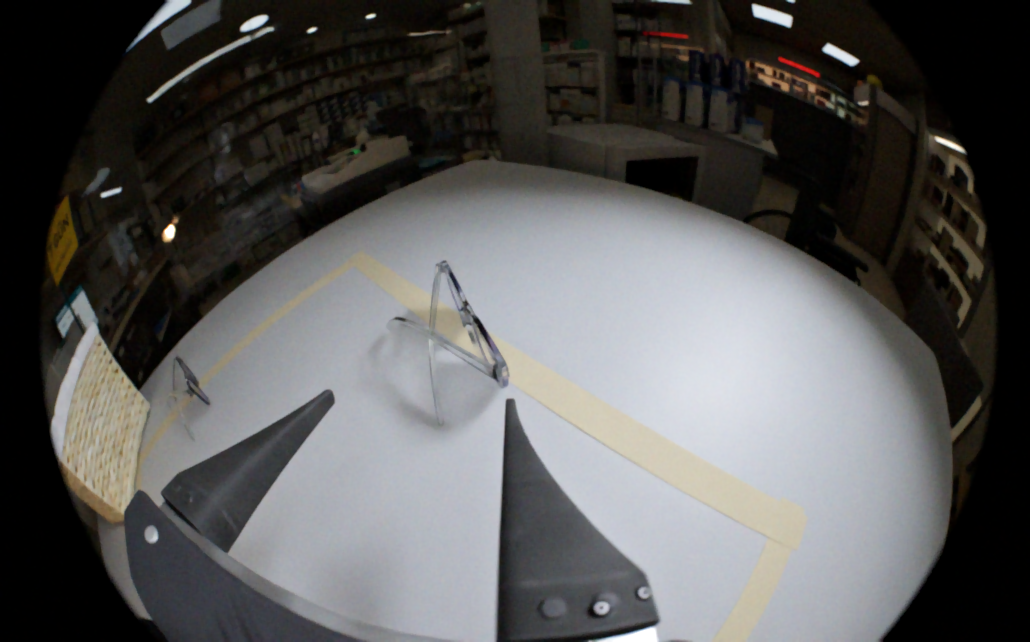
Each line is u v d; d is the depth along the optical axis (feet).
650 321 0.874
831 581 0.192
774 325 0.803
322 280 1.242
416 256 1.273
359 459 0.624
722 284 0.978
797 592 0.232
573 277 1.059
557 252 1.187
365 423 0.698
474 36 7.685
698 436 0.595
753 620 0.237
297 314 1.073
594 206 1.509
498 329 0.904
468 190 1.855
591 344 0.832
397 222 1.601
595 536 0.170
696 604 0.322
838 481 0.380
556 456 0.613
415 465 0.615
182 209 5.221
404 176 2.865
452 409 0.719
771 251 1.147
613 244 1.209
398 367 0.828
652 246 1.186
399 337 0.916
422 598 0.394
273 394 0.772
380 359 0.855
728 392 0.662
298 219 4.557
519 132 2.776
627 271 1.065
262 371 0.849
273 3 1.974
